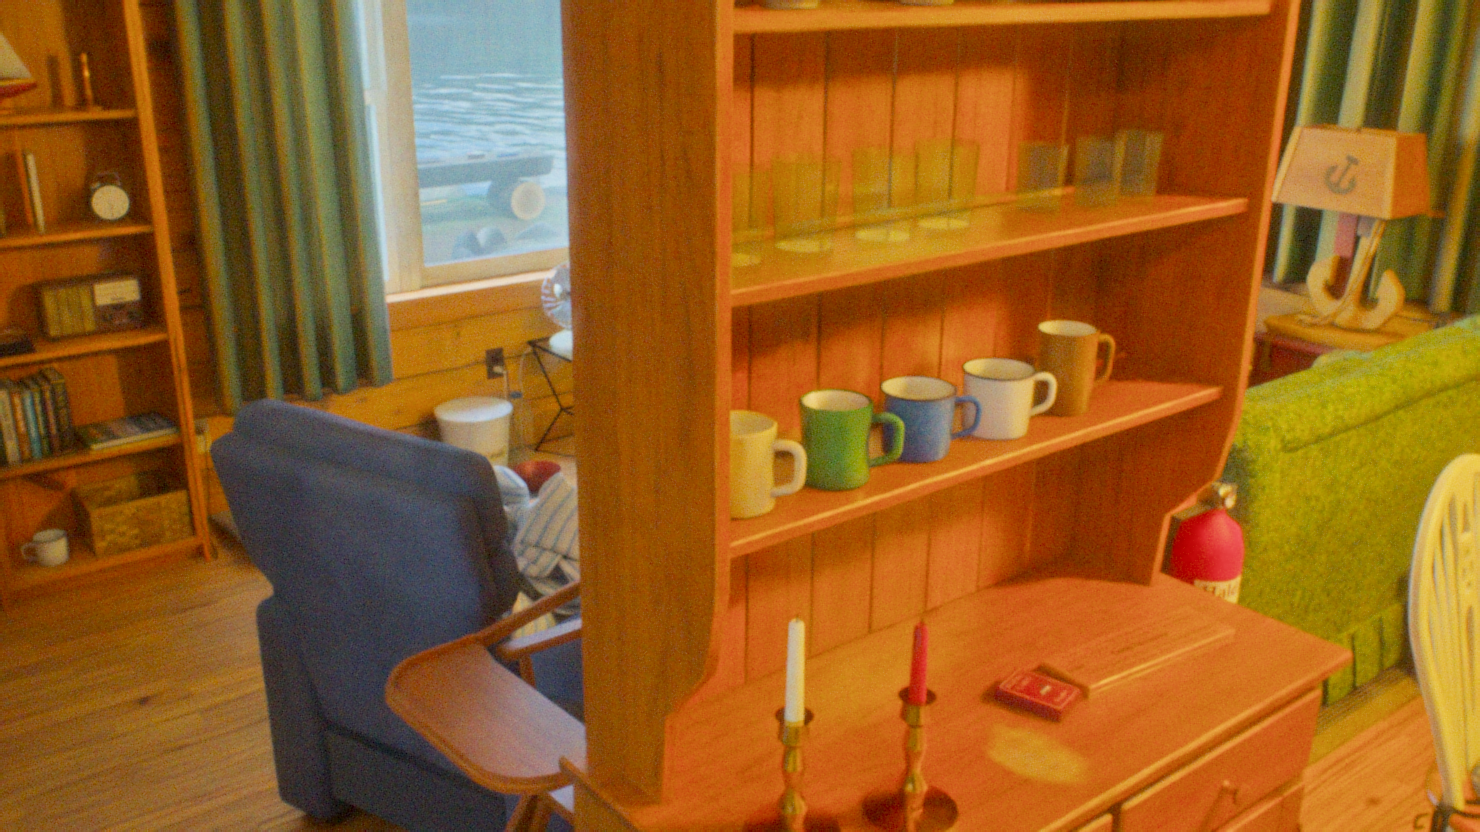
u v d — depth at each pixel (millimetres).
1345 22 4711
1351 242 4593
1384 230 4482
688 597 1351
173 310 3793
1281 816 1854
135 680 3387
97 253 3871
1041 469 2012
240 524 2460
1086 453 2058
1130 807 1577
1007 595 1980
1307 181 4556
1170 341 1898
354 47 4068
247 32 3966
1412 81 4490
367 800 2695
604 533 1461
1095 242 1947
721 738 1612
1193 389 1823
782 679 1745
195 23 3746
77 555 3890
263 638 2691
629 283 1322
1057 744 1606
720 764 1560
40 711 3246
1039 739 1616
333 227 4166
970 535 1946
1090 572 2057
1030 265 1868
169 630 3638
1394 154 4308
